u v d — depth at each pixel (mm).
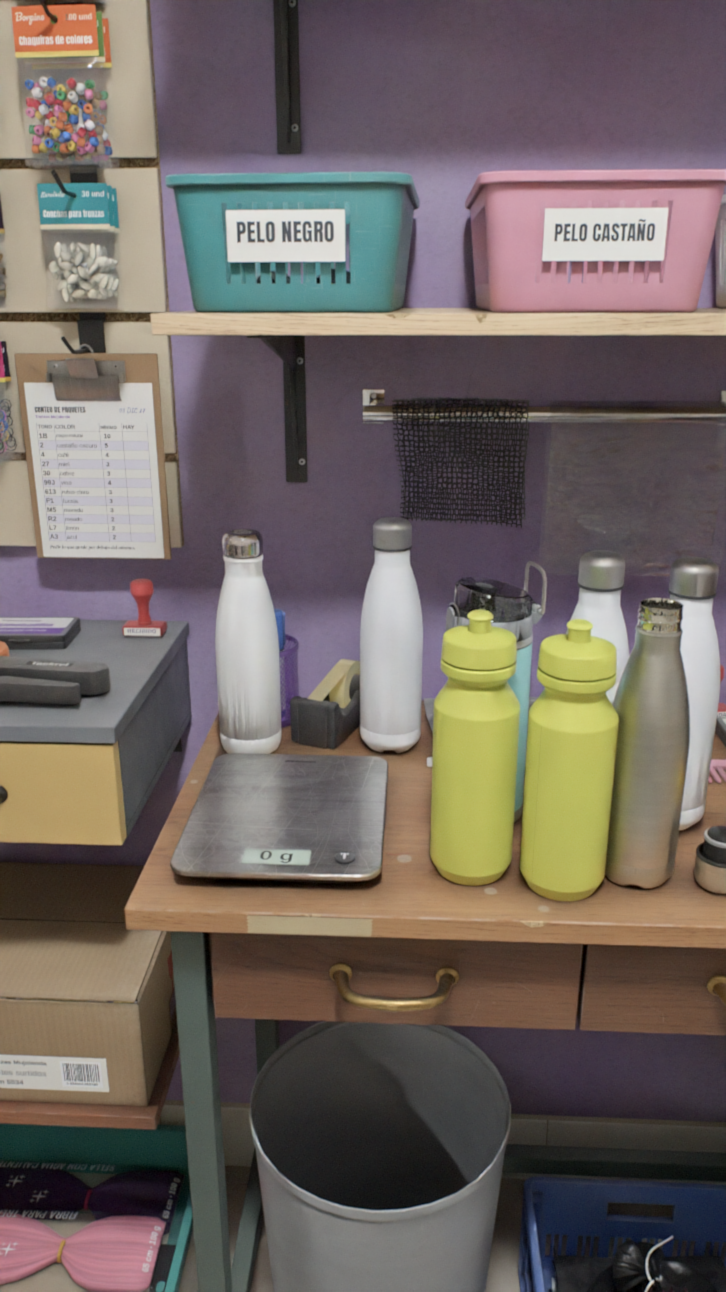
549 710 818
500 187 824
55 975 1157
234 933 895
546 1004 903
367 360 1165
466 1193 1042
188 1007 926
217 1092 981
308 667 1299
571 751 810
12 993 1129
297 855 899
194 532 1246
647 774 839
